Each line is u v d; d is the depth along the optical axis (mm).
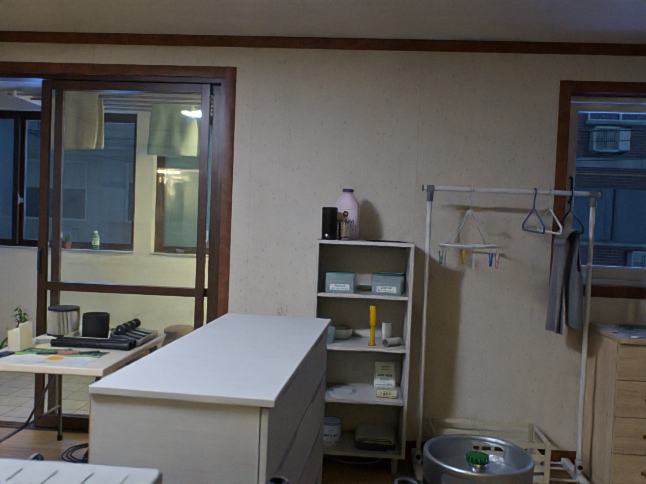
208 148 3487
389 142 3382
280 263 3445
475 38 3249
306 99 3405
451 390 3404
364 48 3365
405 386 3090
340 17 3001
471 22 2997
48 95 3534
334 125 3400
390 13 2915
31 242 5406
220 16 3059
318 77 3397
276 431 1517
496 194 3352
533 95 3322
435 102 3358
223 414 1423
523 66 3320
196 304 3515
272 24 3152
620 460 2922
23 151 5384
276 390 1481
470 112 3347
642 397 2906
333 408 3434
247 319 2495
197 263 3507
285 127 3418
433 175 3372
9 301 5302
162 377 1558
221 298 3467
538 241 3345
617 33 3074
